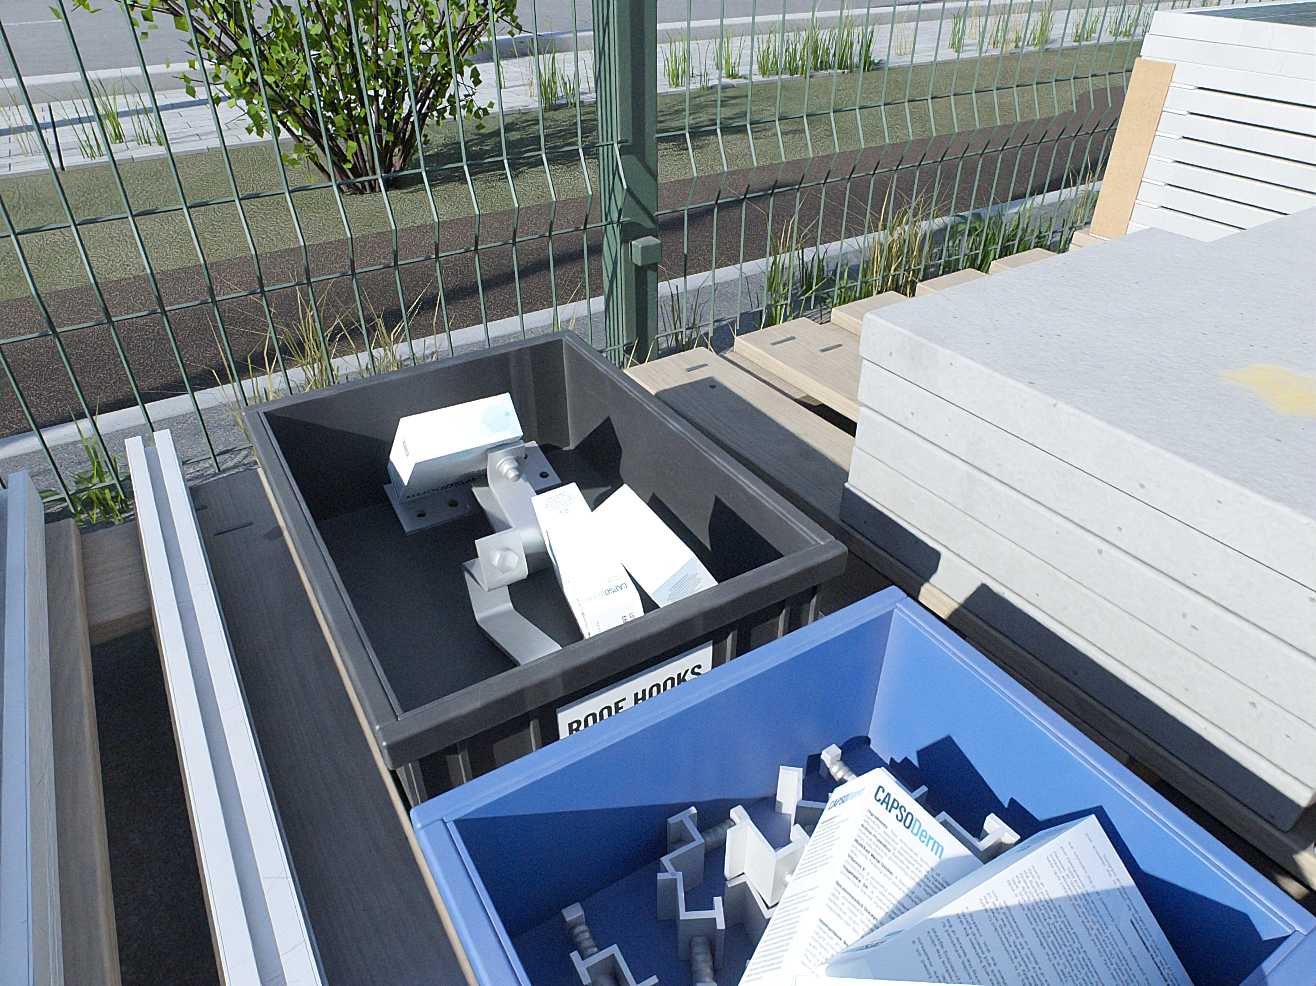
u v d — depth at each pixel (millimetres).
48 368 1401
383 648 644
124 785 725
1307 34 1119
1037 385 577
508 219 2041
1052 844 376
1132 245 811
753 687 466
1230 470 491
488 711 449
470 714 443
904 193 2218
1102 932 362
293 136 2136
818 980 282
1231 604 507
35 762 533
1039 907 356
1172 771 573
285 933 435
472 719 445
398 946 470
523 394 822
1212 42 1218
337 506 776
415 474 677
